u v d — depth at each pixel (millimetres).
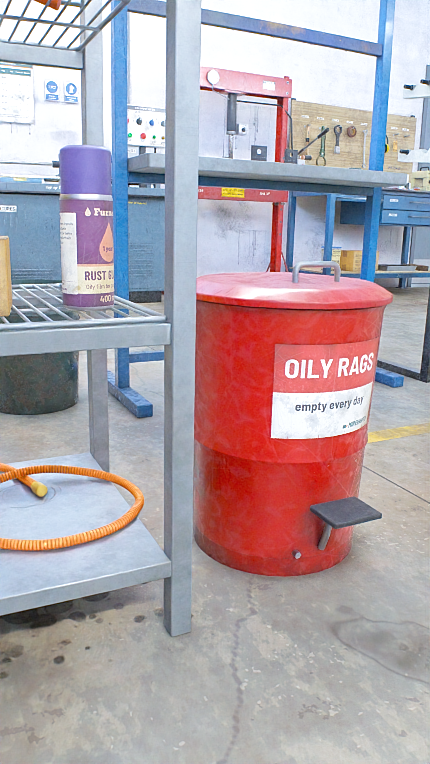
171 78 675
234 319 914
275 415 932
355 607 934
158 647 834
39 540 837
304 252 5541
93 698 738
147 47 4500
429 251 6389
